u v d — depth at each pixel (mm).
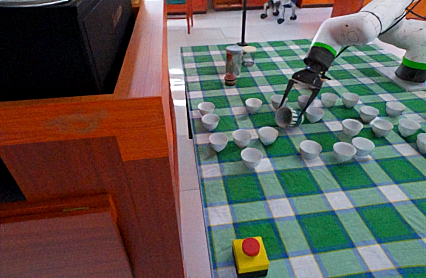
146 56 745
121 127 602
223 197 822
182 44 4110
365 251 683
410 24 1333
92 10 586
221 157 964
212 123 1044
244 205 798
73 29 508
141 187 718
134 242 850
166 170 695
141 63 707
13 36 501
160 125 613
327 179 878
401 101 1258
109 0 752
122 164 665
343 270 646
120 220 782
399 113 1118
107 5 723
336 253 680
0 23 487
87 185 688
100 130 600
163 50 841
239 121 1143
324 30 1027
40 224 687
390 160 945
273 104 1187
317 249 689
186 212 1690
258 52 1765
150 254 899
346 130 1023
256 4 5609
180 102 2756
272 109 1216
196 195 1795
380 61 1626
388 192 832
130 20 1085
